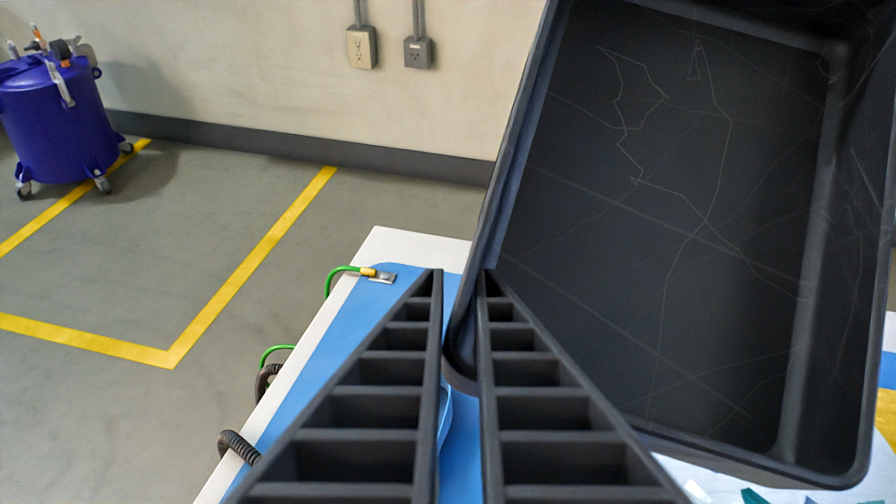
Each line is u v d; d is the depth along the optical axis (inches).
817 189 7.23
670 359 6.63
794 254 7.01
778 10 7.56
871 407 5.54
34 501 54.68
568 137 7.33
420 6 77.46
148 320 70.92
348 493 3.47
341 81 86.53
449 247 21.56
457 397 16.71
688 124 7.43
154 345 68.06
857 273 6.21
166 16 88.46
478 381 5.13
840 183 7.02
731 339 6.72
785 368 6.65
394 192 88.97
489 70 79.66
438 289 5.94
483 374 4.57
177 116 98.22
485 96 81.83
